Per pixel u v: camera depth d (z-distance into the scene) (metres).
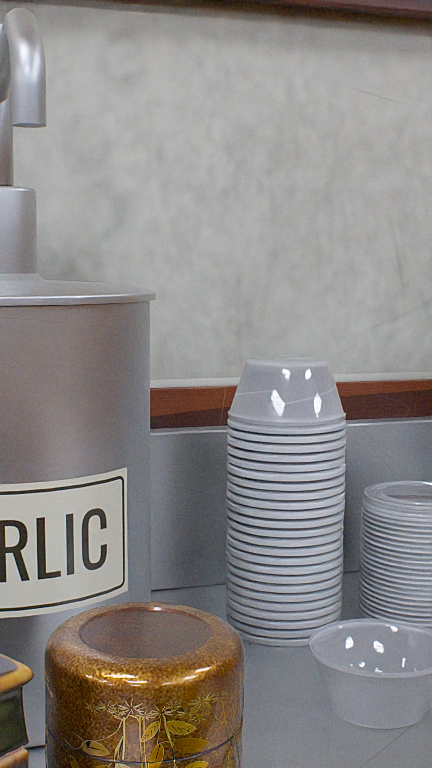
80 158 0.573
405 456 0.639
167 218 0.592
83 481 0.397
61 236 0.575
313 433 0.501
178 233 0.595
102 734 0.280
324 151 0.616
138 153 0.582
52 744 0.295
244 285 0.612
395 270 0.641
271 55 0.599
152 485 0.591
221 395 0.613
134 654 0.291
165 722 0.279
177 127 0.587
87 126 0.571
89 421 0.396
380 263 0.637
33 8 0.554
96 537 0.404
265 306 0.617
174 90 0.584
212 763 0.289
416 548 0.531
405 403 0.652
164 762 0.281
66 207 0.574
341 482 0.520
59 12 0.559
